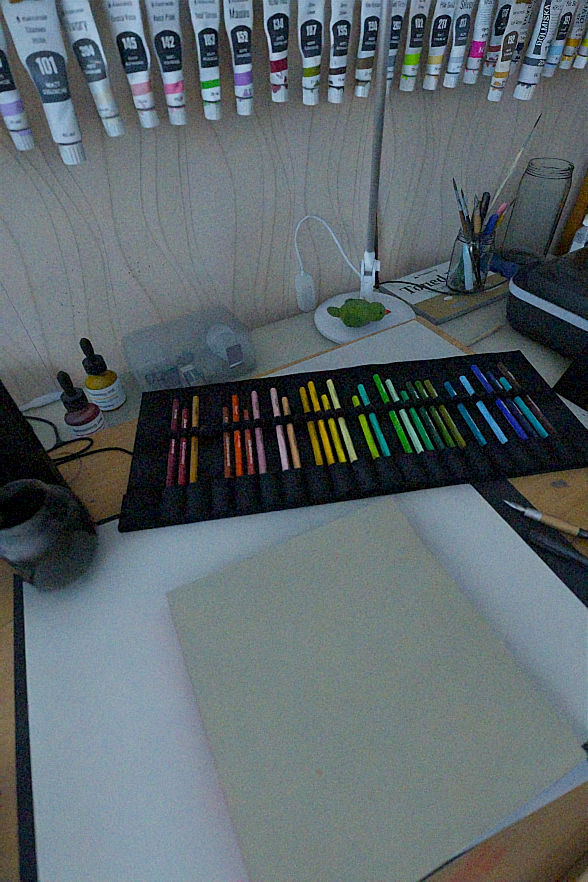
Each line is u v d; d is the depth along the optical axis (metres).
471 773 0.264
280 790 0.262
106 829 0.265
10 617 0.364
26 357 0.596
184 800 0.275
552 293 0.612
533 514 0.408
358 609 0.339
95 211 0.533
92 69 0.365
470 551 0.391
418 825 0.248
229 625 0.333
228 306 0.712
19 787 0.282
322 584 0.354
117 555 0.400
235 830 0.249
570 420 0.505
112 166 0.514
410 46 0.489
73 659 0.338
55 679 0.328
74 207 0.519
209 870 0.251
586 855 0.247
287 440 0.493
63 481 0.437
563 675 0.318
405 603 0.341
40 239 0.521
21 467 0.392
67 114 0.370
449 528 0.409
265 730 0.284
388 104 0.641
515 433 0.492
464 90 0.690
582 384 0.584
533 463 0.446
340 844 0.243
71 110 0.370
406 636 0.323
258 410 0.523
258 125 0.569
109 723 0.306
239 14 0.391
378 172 0.543
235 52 0.408
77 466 0.482
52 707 0.314
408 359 0.599
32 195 0.491
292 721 0.287
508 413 0.505
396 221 0.782
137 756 0.292
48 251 0.533
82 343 0.541
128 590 0.376
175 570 0.388
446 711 0.288
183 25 0.466
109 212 0.542
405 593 0.346
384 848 0.241
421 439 0.487
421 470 0.443
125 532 0.417
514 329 0.715
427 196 0.783
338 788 0.261
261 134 0.578
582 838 0.256
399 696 0.296
